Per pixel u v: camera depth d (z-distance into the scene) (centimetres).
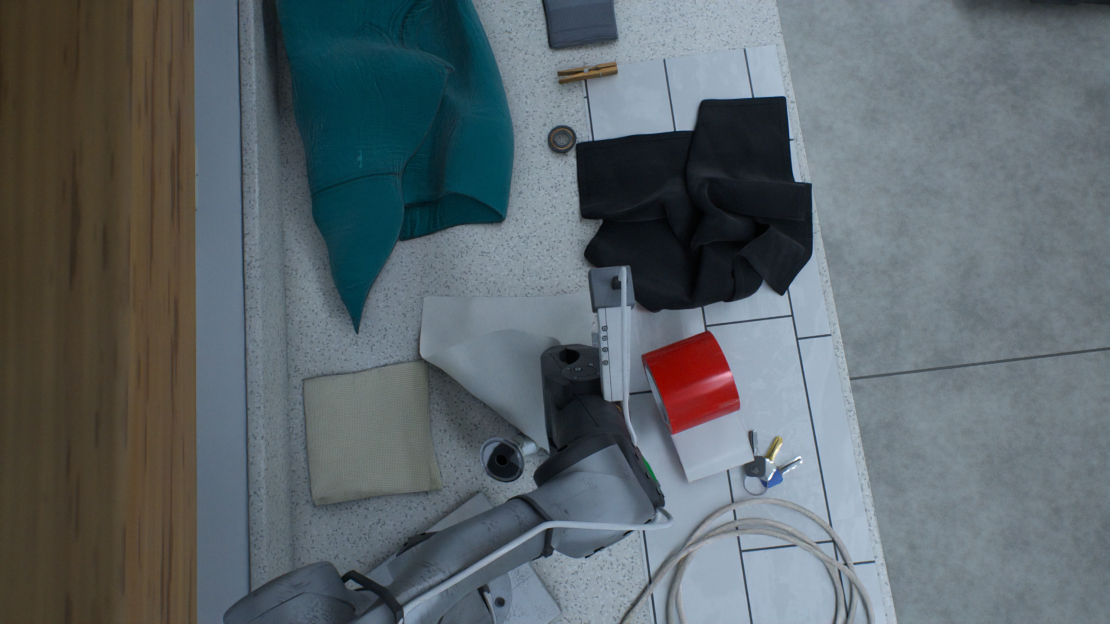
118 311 11.1
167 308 12.0
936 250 196.3
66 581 10.3
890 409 188.4
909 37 209.4
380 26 113.0
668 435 100.6
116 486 10.5
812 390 100.9
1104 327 189.8
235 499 91.7
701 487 99.0
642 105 110.9
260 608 50.5
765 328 103.0
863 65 208.4
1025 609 177.1
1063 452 184.1
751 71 111.1
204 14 99.2
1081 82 203.8
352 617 53.0
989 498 182.8
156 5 12.8
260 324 99.0
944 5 210.8
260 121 106.7
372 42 111.7
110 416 10.7
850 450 99.0
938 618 177.7
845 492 97.9
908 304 193.7
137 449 10.8
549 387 85.3
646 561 97.4
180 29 13.5
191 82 13.6
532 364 99.2
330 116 105.9
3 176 11.6
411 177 109.6
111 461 10.6
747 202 103.4
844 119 205.3
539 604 96.0
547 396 87.7
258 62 108.6
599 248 105.1
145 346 11.3
